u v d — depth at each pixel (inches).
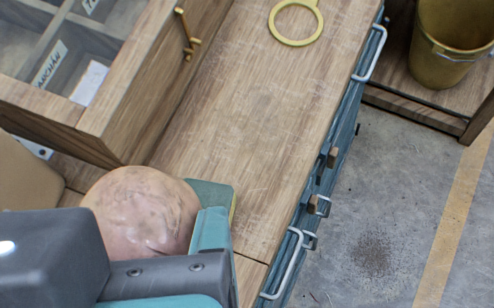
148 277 4.91
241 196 22.26
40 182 19.81
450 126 57.42
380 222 56.59
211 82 23.63
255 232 21.87
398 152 59.03
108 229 6.78
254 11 24.82
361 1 25.43
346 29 24.93
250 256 21.59
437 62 51.51
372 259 55.34
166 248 6.98
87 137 18.13
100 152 19.50
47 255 3.68
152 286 4.75
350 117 42.84
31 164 18.91
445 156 59.33
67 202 21.63
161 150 22.56
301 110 23.58
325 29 24.84
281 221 22.09
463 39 56.92
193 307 4.38
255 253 21.63
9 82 17.89
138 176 7.06
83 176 21.98
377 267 55.20
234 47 24.21
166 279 4.87
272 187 22.47
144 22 18.92
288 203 22.33
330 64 24.34
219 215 6.91
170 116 22.66
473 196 58.24
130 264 5.15
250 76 23.86
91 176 22.01
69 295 3.85
